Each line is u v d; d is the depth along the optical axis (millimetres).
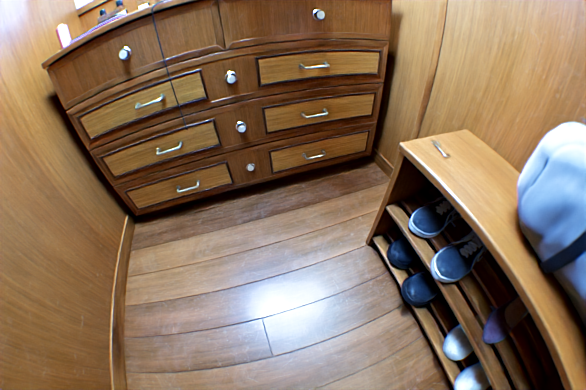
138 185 751
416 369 435
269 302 652
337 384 447
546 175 171
